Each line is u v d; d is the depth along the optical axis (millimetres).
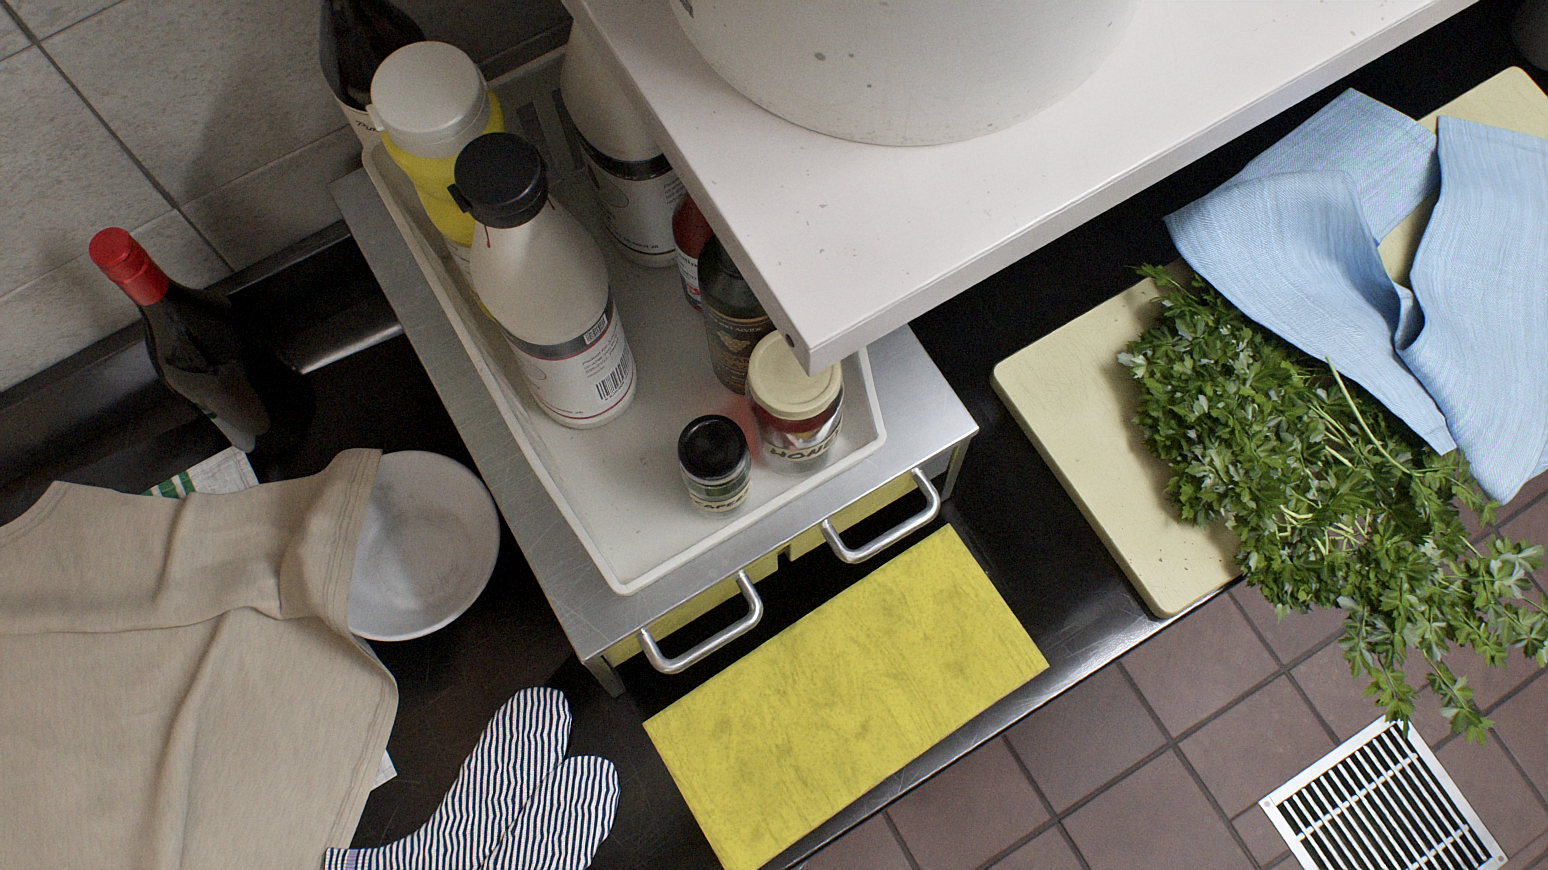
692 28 603
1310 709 1927
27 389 1032
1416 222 1164
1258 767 1897
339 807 1006
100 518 1093
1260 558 1027
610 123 804
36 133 844
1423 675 1942
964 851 1858
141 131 893
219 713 1033
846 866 1853
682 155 599
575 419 908
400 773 1018
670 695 1037
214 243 1031
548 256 729
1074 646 1048
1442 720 1917
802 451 854
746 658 1042
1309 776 1890
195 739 1011
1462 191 1137
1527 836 1853
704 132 602
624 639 878
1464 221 1129
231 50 878
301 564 1018
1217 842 1859
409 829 1002
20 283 949
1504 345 1094
